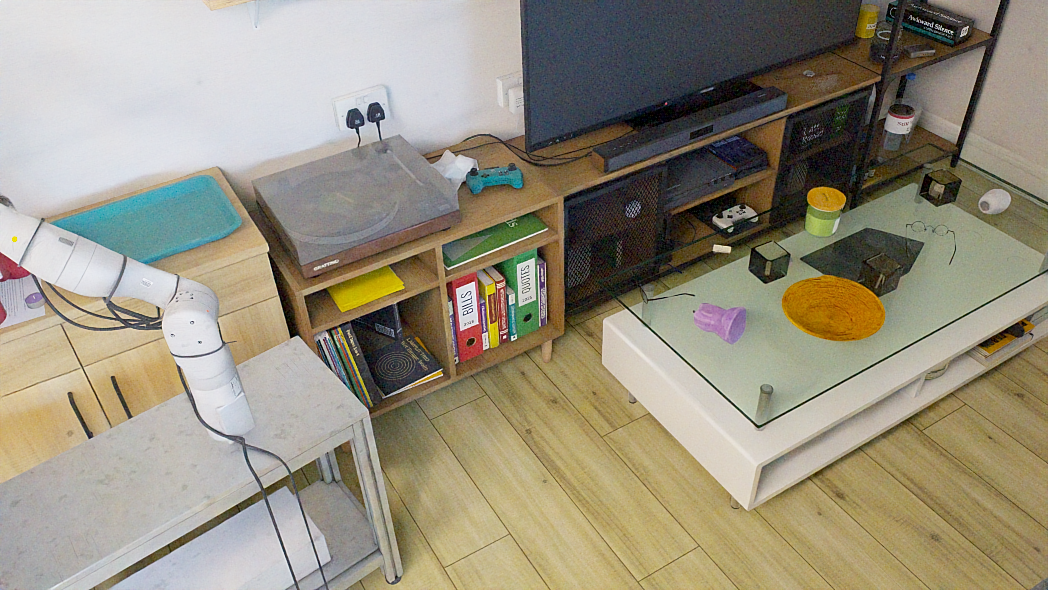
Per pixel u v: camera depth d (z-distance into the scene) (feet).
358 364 7.623
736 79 9.115
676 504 7.596
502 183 7.792
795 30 9.183
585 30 7.774
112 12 6.394
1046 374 8.616
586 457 8.034
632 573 7.093
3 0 5.992
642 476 7.843
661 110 9.119
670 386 7.434
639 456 8.020
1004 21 10.493
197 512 5.333
